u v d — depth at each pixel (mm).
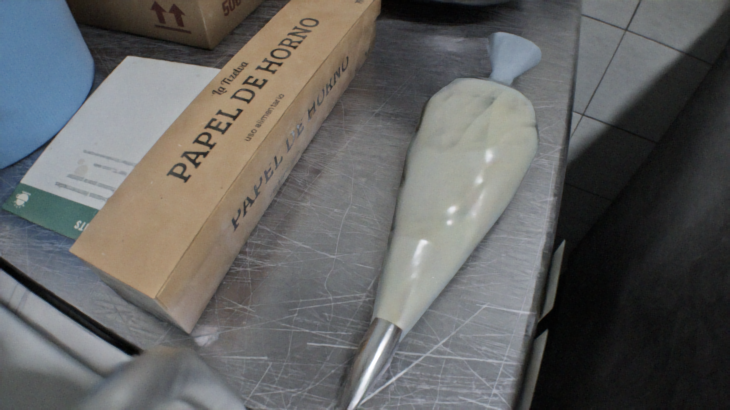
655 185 702
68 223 308
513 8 484
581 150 852
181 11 392
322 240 305
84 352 255
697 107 605
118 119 370
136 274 217
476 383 252
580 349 800
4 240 300
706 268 467
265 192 305
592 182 905
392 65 412
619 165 835
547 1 499
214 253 263
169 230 232
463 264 296
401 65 413
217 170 256
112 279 229
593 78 714
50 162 342
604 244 877
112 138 357
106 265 220
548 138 363
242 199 268
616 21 614
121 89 393
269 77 303
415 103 383
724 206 464
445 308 279
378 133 362
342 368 257
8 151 331
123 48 436
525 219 317
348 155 348
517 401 249
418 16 464
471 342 266
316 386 250
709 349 406
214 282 276
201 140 269
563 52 437
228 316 274
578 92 751
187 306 251
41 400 198
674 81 640
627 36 623
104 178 332
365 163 344
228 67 310
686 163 602
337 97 377
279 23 342
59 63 341
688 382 421
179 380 75
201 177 253
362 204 322
